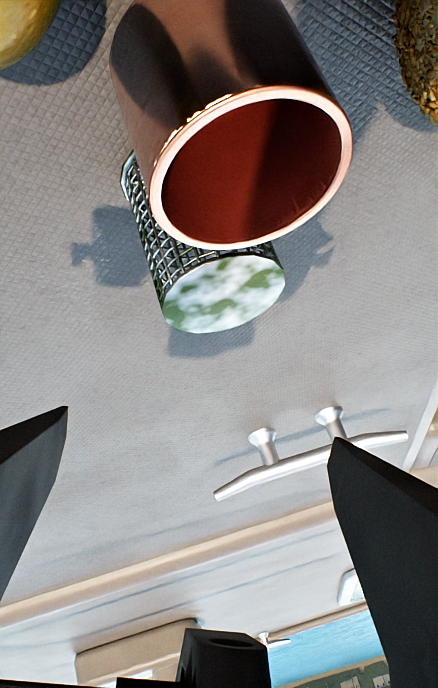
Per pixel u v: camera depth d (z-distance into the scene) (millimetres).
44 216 378
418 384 763
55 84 309
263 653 90
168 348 539
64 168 353
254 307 348
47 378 527
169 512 909
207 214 298
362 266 517
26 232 385
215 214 300
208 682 85
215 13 249
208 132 329
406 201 461
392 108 382
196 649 93
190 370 582
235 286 326
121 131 343
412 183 446
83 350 507
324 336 598
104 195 377
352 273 521
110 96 323
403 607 139
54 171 352
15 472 135
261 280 328
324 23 322
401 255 519
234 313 347
